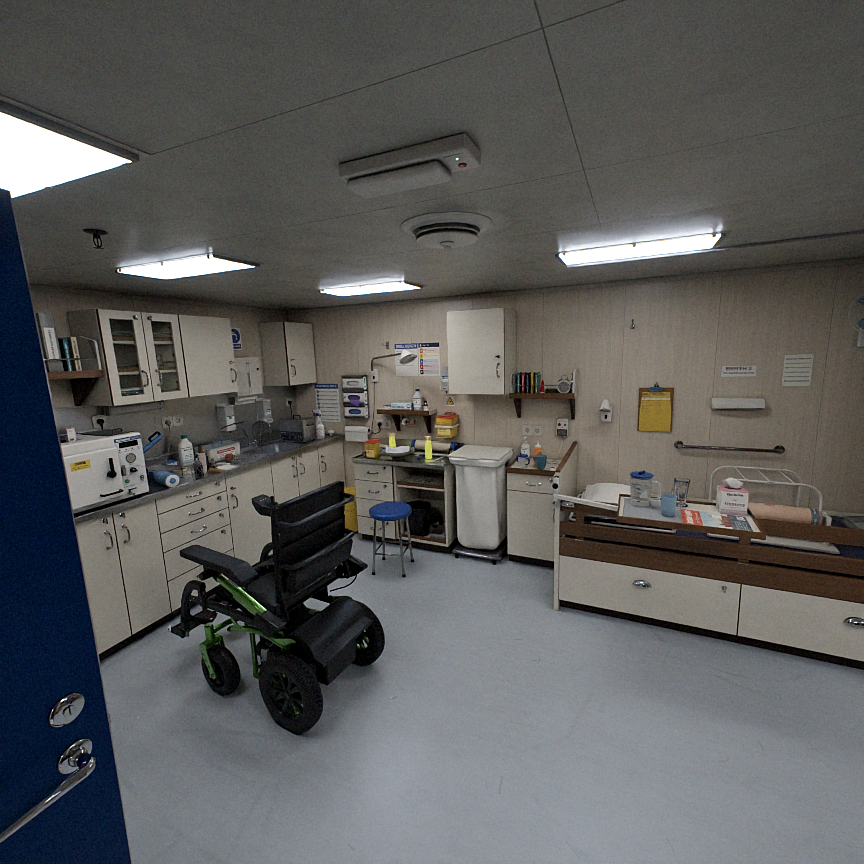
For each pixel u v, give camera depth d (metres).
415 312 3.984
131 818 1.720
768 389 3.020
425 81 0.785
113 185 1.211
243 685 2.369
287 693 2.033
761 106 0.919
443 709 2.162
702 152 1.124
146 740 2.060
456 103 0.857
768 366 2.998
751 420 3.089
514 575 3.401
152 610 2.811
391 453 3.796
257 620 1.969
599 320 3.372
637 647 2.559
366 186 1.102
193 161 1.075
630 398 3.378
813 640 2.370
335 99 0.831
